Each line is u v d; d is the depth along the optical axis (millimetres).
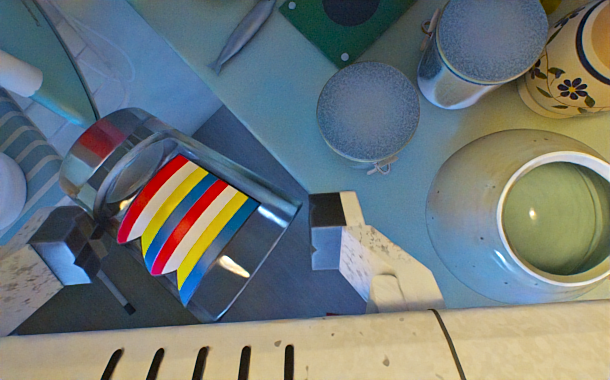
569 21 376
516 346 50
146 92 942
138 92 918
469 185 332
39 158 428
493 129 480
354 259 85
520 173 297
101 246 100
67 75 415
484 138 359
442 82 414
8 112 437
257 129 520
